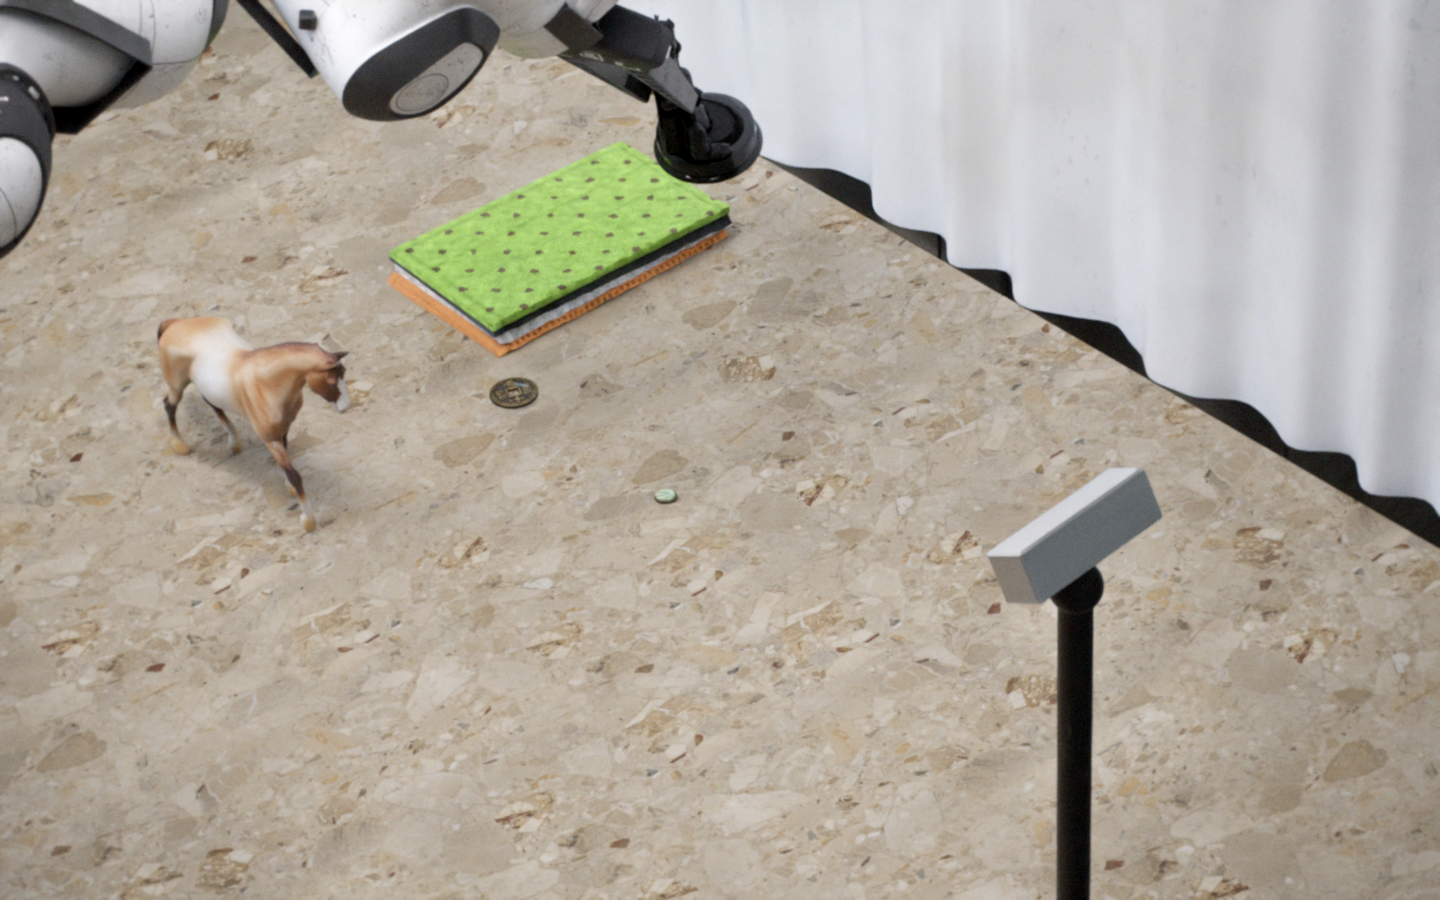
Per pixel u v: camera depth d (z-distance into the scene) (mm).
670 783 2256
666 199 2757
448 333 2675
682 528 2467
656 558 2442
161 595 2441
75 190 2873
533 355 2646
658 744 2287
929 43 2634
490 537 2472
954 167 2650
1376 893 2137
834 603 2392
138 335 2699
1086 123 2534
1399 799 2202
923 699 2307
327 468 2548
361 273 2748
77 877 2216
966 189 2659
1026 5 2495
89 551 2486
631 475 2520
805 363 2617
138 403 2627
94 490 2543
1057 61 2513
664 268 2724
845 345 2632
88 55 2000
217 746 2310
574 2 2281
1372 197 2334
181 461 2565
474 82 2971
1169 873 2163
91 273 2772
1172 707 2286
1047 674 2320
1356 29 2268
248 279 2751
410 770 2281
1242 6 2343
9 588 2457
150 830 2248
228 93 2982
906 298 2677
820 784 2247
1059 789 1745
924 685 2318
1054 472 2493
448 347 2661
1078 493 1659
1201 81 2393
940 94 2652
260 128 2933
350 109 2240
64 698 2358
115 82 2030
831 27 2742
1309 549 2407
